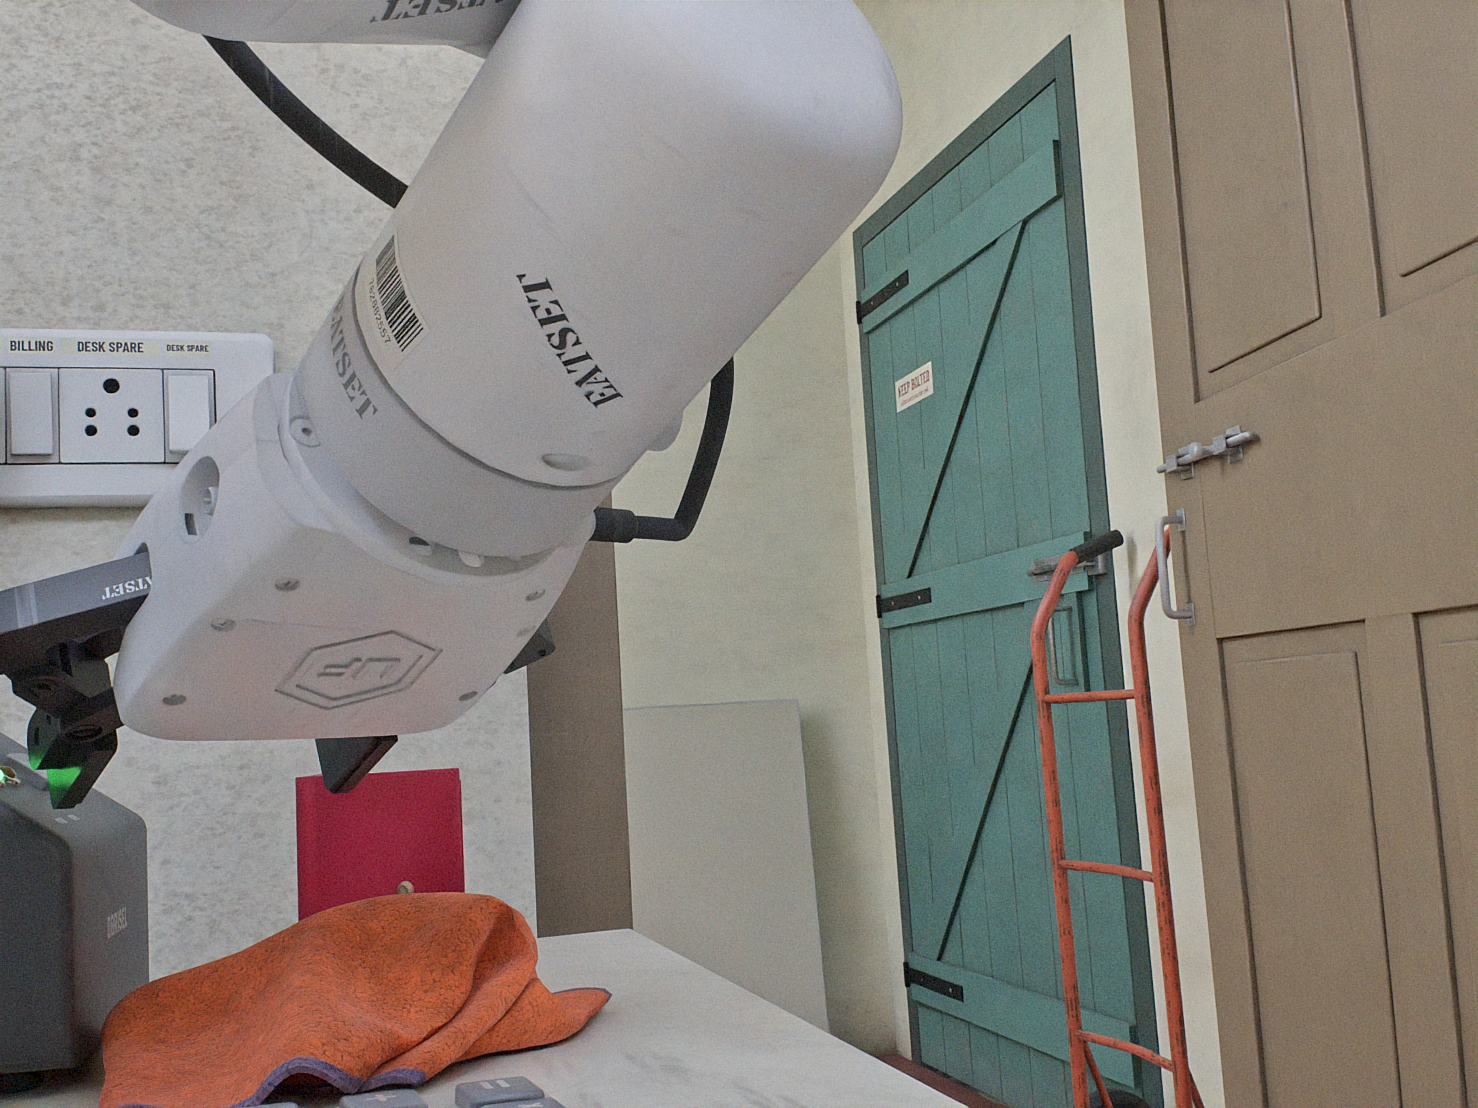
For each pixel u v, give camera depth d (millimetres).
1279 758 1977
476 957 448
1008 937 3172
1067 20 2851
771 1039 438
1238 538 2048
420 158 803
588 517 387
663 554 3763
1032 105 2979
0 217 740
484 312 290
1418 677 1679
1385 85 1694
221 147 774
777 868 3652
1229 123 2038
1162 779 2609
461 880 536
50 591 368
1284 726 1961
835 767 3827
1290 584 1926
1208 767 2159
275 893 739
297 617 358
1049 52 2910
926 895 3567
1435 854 1661
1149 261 2276
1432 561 1643
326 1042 394
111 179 757
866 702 3872
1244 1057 2096
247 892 736
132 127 763
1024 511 3044
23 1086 428
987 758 3209
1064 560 2627
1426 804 1673
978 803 3258
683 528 434
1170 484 2234
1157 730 2618
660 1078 398
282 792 745
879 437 3760
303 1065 383
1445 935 1650
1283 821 1975
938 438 3398
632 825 3574
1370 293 1735
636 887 3548
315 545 338
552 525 339
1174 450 2218
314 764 751
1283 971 1992
